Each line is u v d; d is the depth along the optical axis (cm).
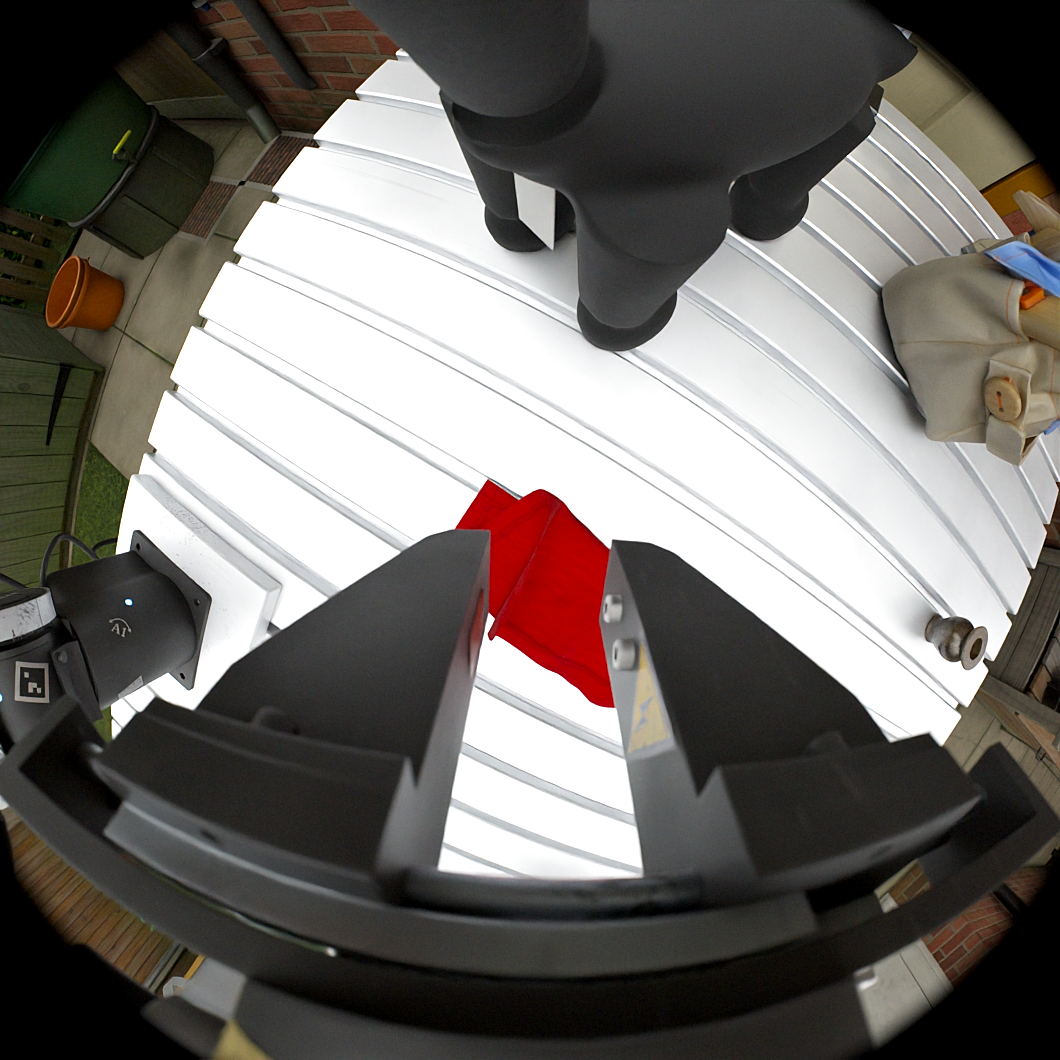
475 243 19.9
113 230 69.6
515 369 20.9
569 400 21.0
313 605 23.1
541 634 21.8
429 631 6.4
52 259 80.3
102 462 101.4
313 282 20.5
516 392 22.2
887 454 21.1
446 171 19.3
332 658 5.5
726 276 19.6
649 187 8.8
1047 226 7.1
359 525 22.4
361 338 20.8
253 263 21.3
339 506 22.9
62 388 78.6
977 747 106.6
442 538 9.7
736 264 19.4
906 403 20.0
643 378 20.7
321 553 22.6
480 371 22.1
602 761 23.9
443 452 21.7
